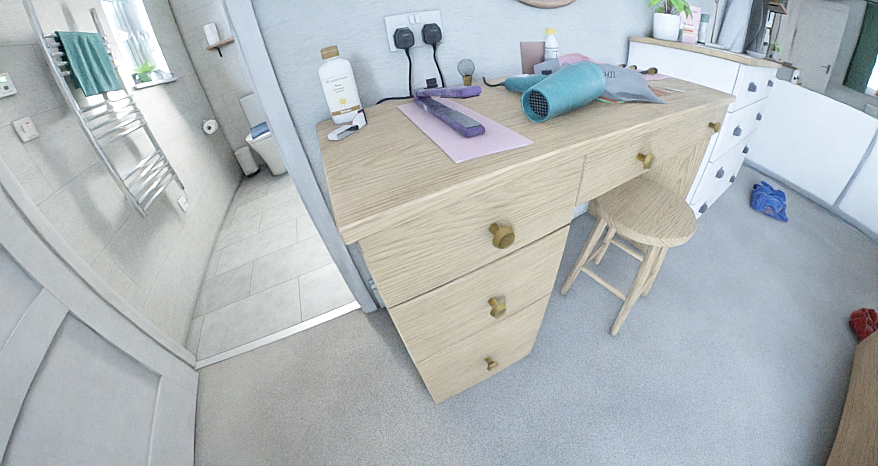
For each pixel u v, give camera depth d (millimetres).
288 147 598
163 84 1349
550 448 589
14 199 296
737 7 824
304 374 873
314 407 774
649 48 739
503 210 336
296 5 437
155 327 784
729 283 803
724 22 946
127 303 682
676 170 773
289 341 990
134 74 1046
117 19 969
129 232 868
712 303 769
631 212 631
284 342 988
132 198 863
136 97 1043
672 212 601
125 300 739
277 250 1474
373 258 293
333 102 499
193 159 1646
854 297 461
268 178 2391
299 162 630
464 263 364
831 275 596
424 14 545
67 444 245
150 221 1038
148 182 990
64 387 310
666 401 585
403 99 616
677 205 618
